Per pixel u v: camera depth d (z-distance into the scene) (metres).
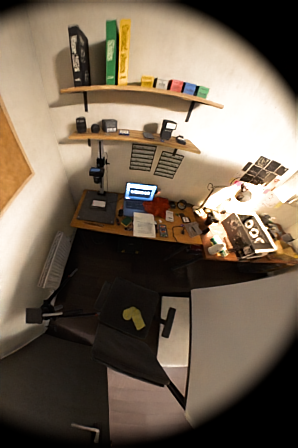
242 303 0.302
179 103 0.520
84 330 1.086
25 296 0.755
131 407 0.557
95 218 1.081
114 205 1.166
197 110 0.515
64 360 0.652
